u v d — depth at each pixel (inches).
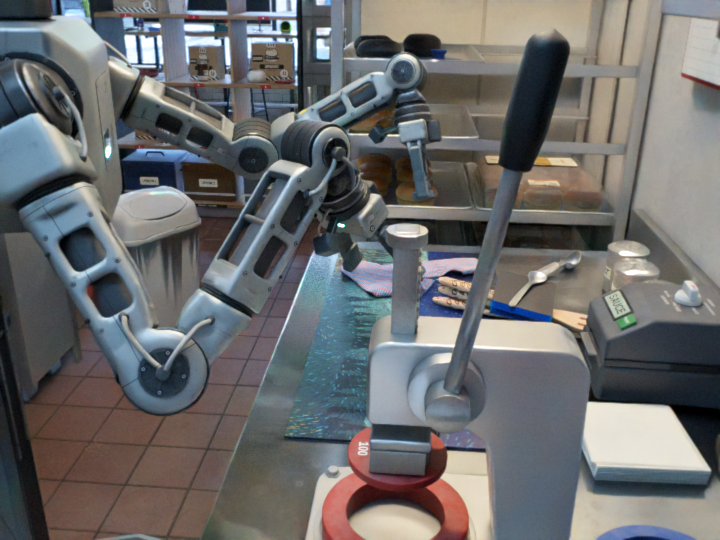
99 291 29.90
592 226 73.14
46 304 100.82
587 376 23.65
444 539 26.56
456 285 48.21
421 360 23.93
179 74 175.89
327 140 31.71
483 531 28.42
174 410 29.65
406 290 23.79
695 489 31.91
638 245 50.85
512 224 78.13
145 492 83.54
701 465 32.18
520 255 59.12
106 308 29.94
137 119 47.50
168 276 109.86
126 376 29.32
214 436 93.99
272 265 150.62
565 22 77.38
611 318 38.40
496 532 26.50
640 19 61.68
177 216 108.34
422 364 23.64
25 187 29.02
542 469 25.21
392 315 24.21
